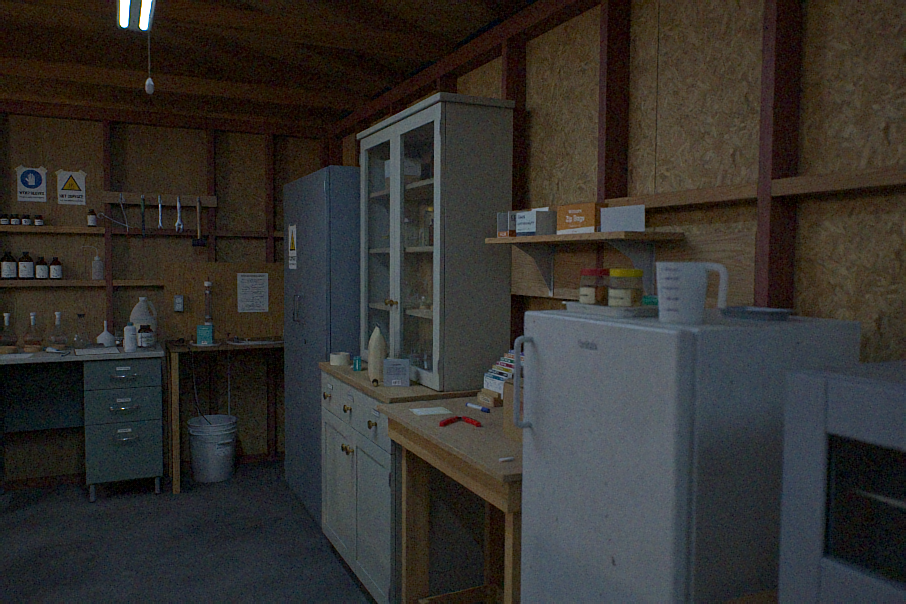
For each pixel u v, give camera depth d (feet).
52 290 14.116
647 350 3.987
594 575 4.467
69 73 11.998
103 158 14.385
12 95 13.653
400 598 8.350
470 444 6.319
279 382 16.170
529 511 5.160
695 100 6.366
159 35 14.054
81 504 12.984
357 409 9.290
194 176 15.152
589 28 7.752
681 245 6.155
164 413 15.141
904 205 4.703
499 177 8.650
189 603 9.280
